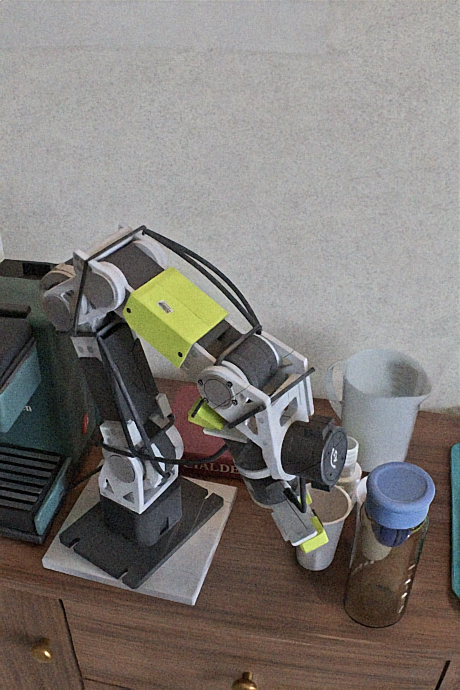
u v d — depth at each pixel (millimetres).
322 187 1038
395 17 886
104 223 1137
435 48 898
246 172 1048
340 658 868
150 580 884
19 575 901
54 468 983
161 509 906
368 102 957
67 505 1005
